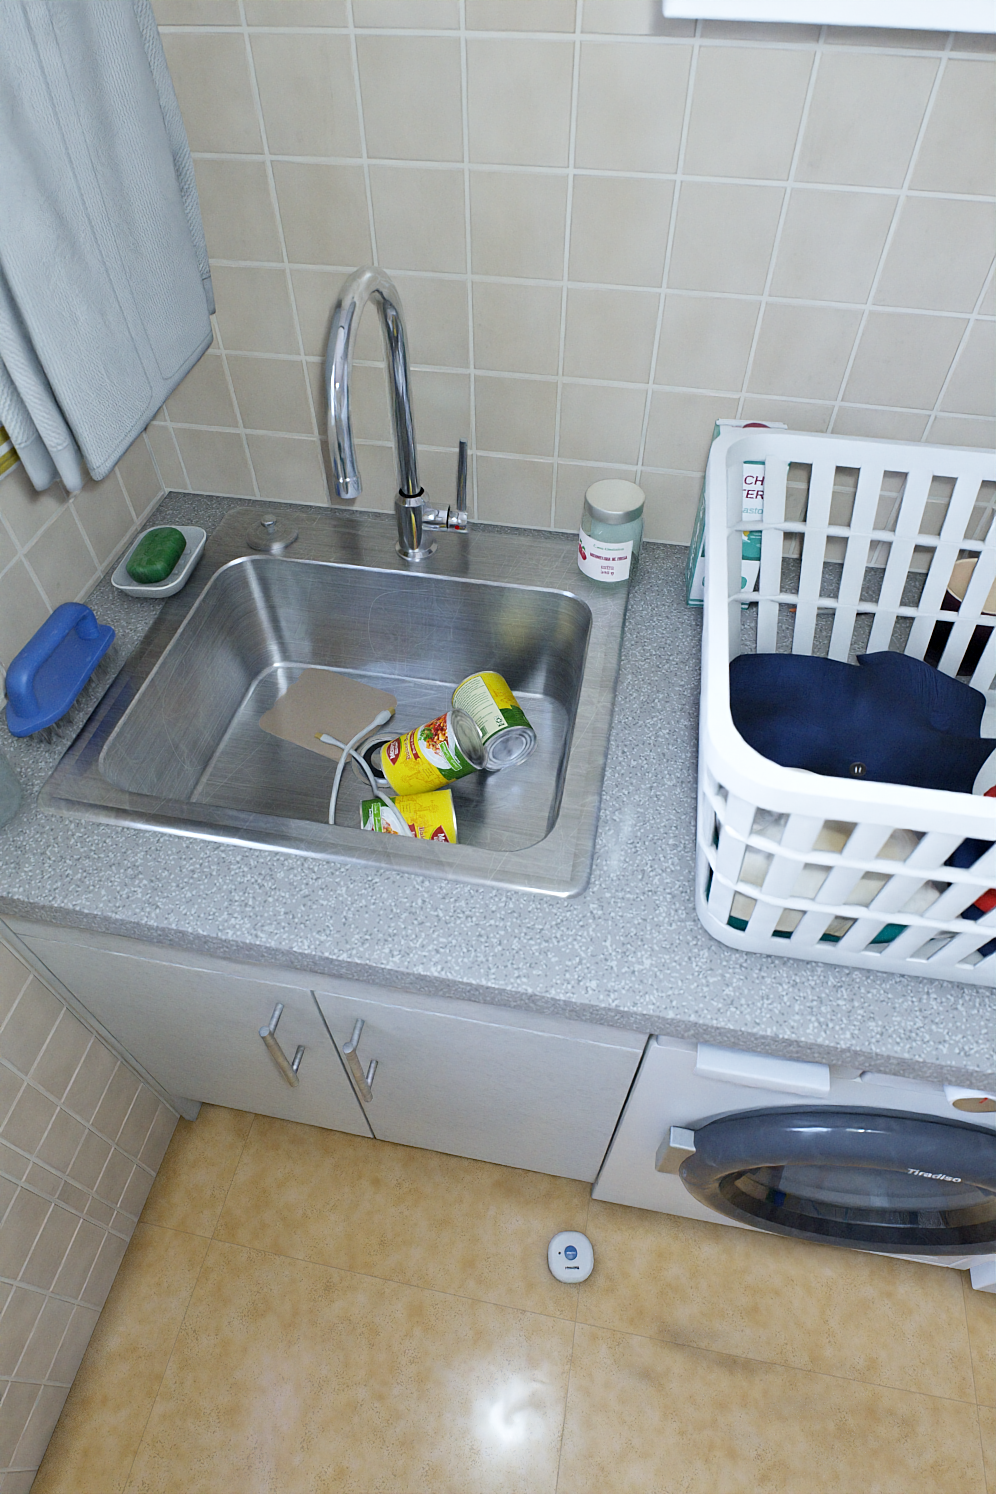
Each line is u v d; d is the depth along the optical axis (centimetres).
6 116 49.2
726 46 67.4
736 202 75.7
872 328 81.6
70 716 86.7
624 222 78.8
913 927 60.3
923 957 68.4
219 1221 136.0
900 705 75.4
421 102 74.4
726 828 55.1
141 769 90.3
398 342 83.5
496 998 69.3
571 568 101.7
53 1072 107.3
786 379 87.1
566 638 103.1
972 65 65.1
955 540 74.5
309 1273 131.2
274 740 107.0
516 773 103.3
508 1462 115.9
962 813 45.5
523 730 99.8
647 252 80.4
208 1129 145.4
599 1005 66.6
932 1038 64.4
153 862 75.3
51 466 60.9
